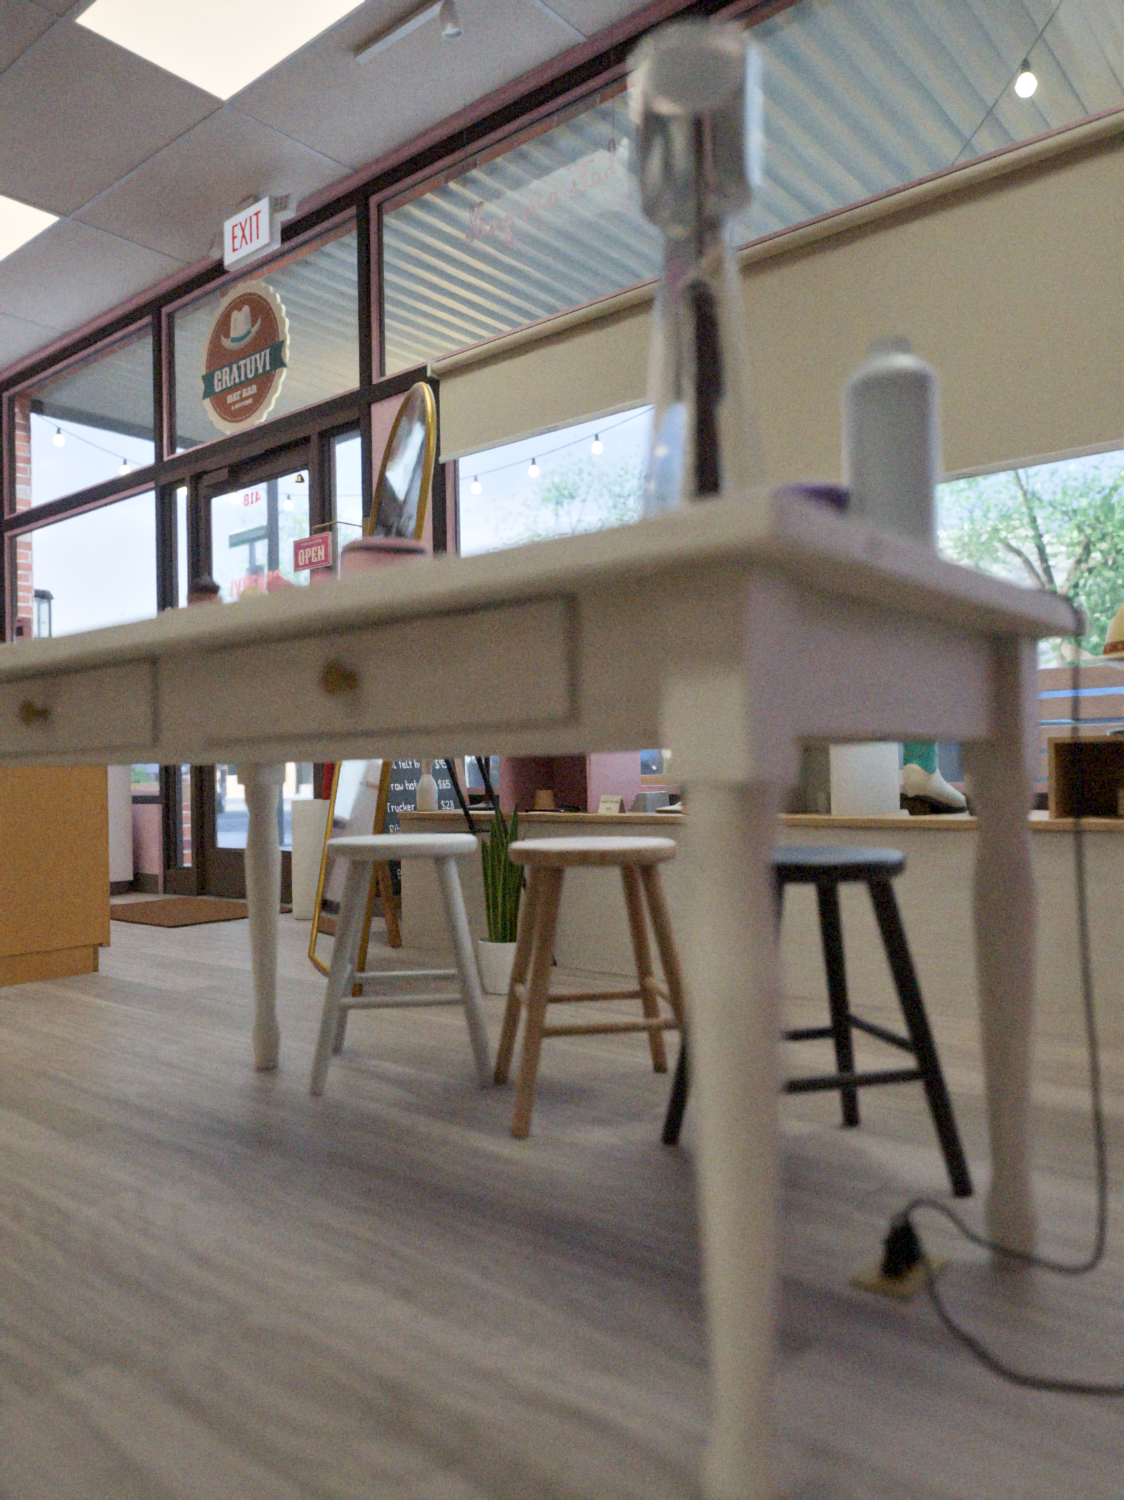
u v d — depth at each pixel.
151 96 3.956
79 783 3.244
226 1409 0.989
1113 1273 1.219
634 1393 1.002
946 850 2.483
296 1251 1.316
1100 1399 0.978
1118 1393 0.985
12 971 3.087
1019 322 2.826
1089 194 2.722
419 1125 1.781
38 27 3.583
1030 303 2.810
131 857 5.532
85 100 3.971
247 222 4.665
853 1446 0.917
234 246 4.727
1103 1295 1.169
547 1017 2.549
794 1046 2.239
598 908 3.123
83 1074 2.131
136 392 7.725
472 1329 1.123
